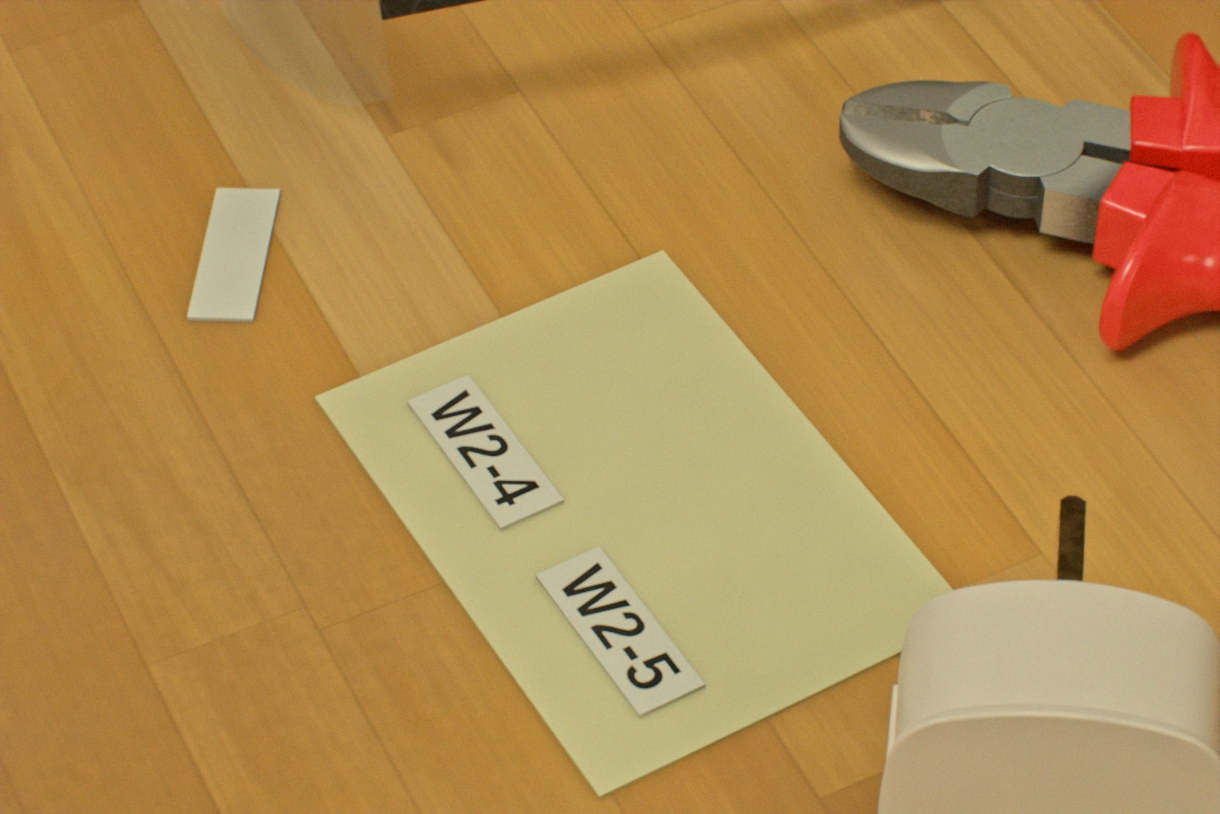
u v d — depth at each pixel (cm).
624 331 56.5
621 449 54.5
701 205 58.8
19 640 51.9
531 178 59.4
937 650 44.9
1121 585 52.2
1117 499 53.5
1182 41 58.5
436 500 53.8
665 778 49.8
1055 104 60.5
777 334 56.4
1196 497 53.5
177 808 49.5
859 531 53.1
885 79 61.1
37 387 55.9
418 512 53.6
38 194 59.4
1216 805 44.5
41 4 63.4
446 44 62.1
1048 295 57.0
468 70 61.6
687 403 55.2
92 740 50.5
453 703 50.9
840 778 49.7
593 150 59.9
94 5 63.3
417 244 58.2
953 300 56.9
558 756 50.1
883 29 62.2
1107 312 54.6
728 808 49.3
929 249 57.8
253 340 56.6
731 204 58.8
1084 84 60.9
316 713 50.8
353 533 53.4
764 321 56.7
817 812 49.2
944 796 45.1
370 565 52.9
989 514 53.4
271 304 57.2
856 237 58.1
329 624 52.1
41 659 51.6
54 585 52.7
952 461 54.2
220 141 60.3
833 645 51.4
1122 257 54.5
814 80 61.1
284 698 51.0
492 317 56.9
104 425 55.3
